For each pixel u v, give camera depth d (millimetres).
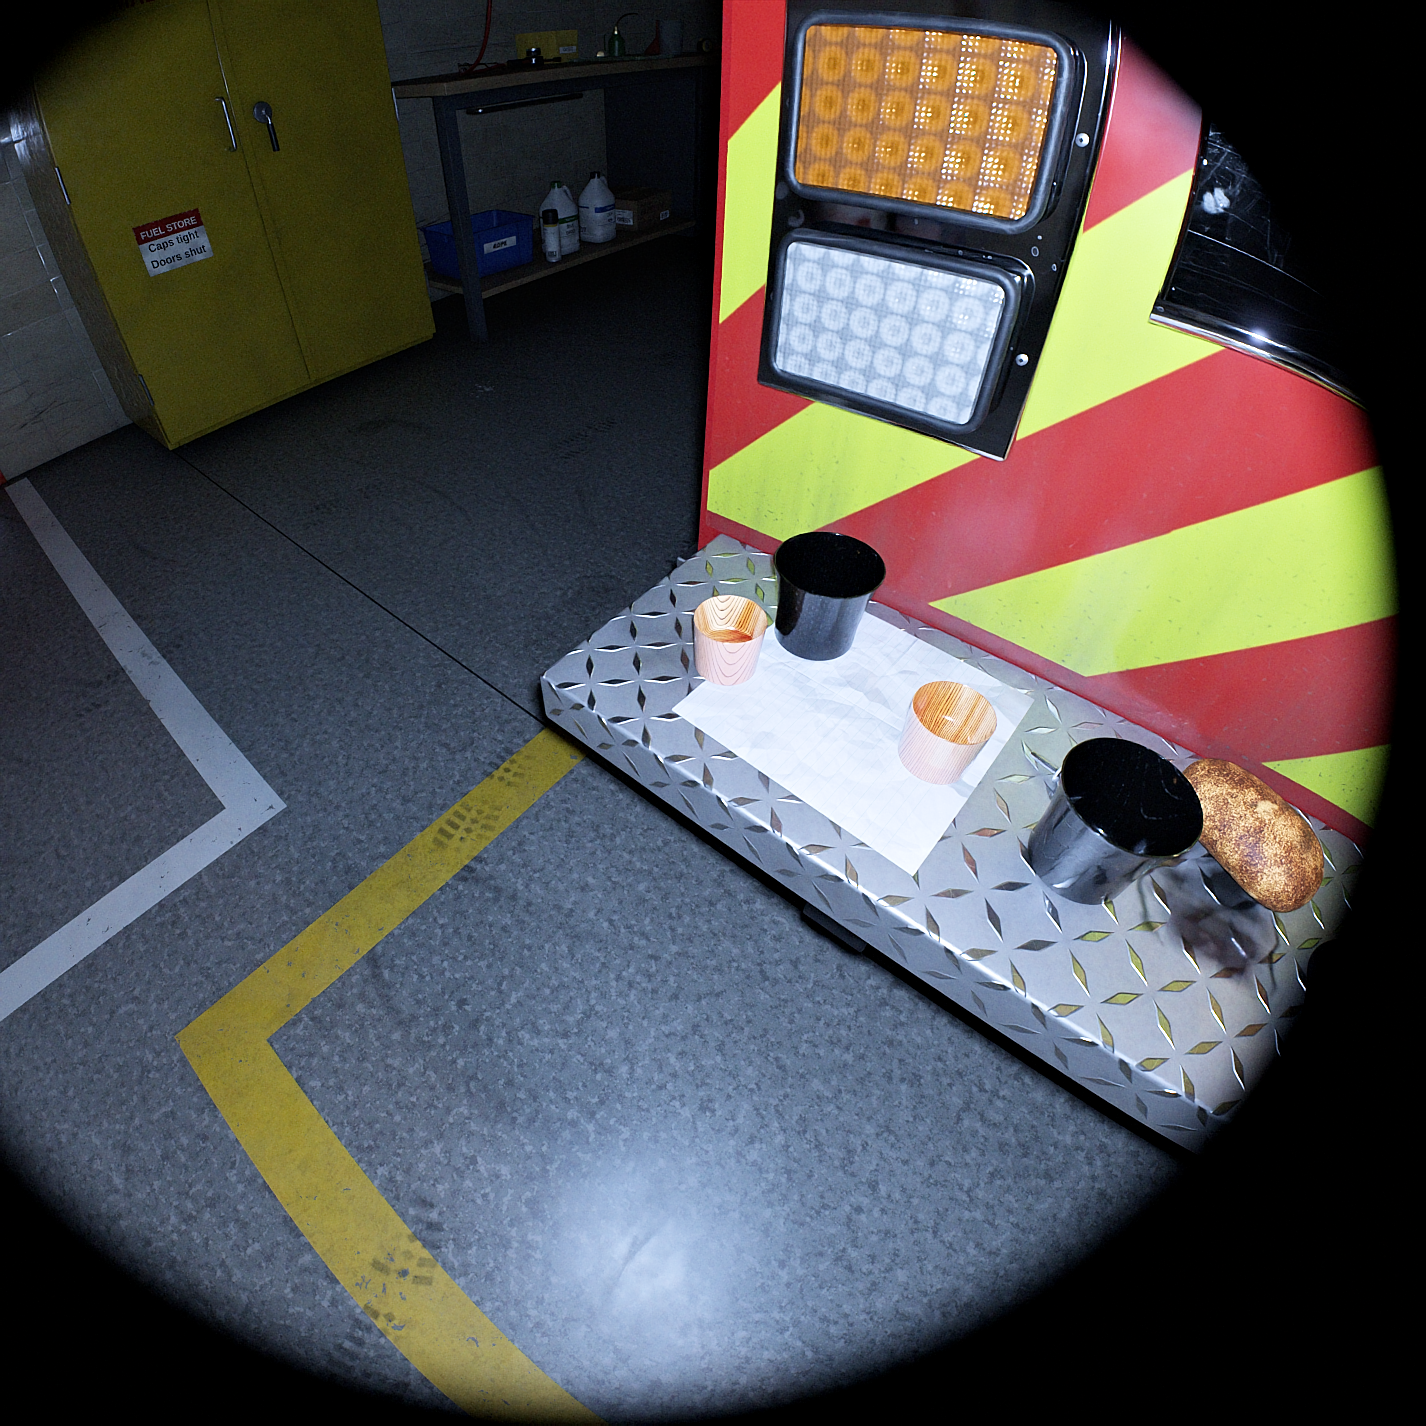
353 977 963
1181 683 492
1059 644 552
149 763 1260
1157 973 392
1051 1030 390
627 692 591
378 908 1039
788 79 439
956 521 560
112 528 1873
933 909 439
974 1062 833
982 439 493
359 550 1717
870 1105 809
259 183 1914
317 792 1200
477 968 968
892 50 371
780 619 603
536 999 933
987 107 357
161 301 1879
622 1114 823
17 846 1131
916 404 495
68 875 1089
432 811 1161
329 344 2338
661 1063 865
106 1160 774
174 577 1683
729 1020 899
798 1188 749
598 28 3003
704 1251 708
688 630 643
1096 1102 775
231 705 1359
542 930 1005
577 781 1190
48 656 1495
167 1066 871
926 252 432
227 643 1493
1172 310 351
